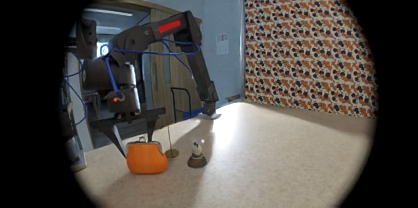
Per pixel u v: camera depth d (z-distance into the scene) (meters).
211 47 2.448
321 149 0.331
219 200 0.204
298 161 0.295
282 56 0.801
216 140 0.426
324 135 0.413
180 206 0.189
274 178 0.249
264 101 0.928
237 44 2.118
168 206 0.186
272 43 0.824
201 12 2.419
